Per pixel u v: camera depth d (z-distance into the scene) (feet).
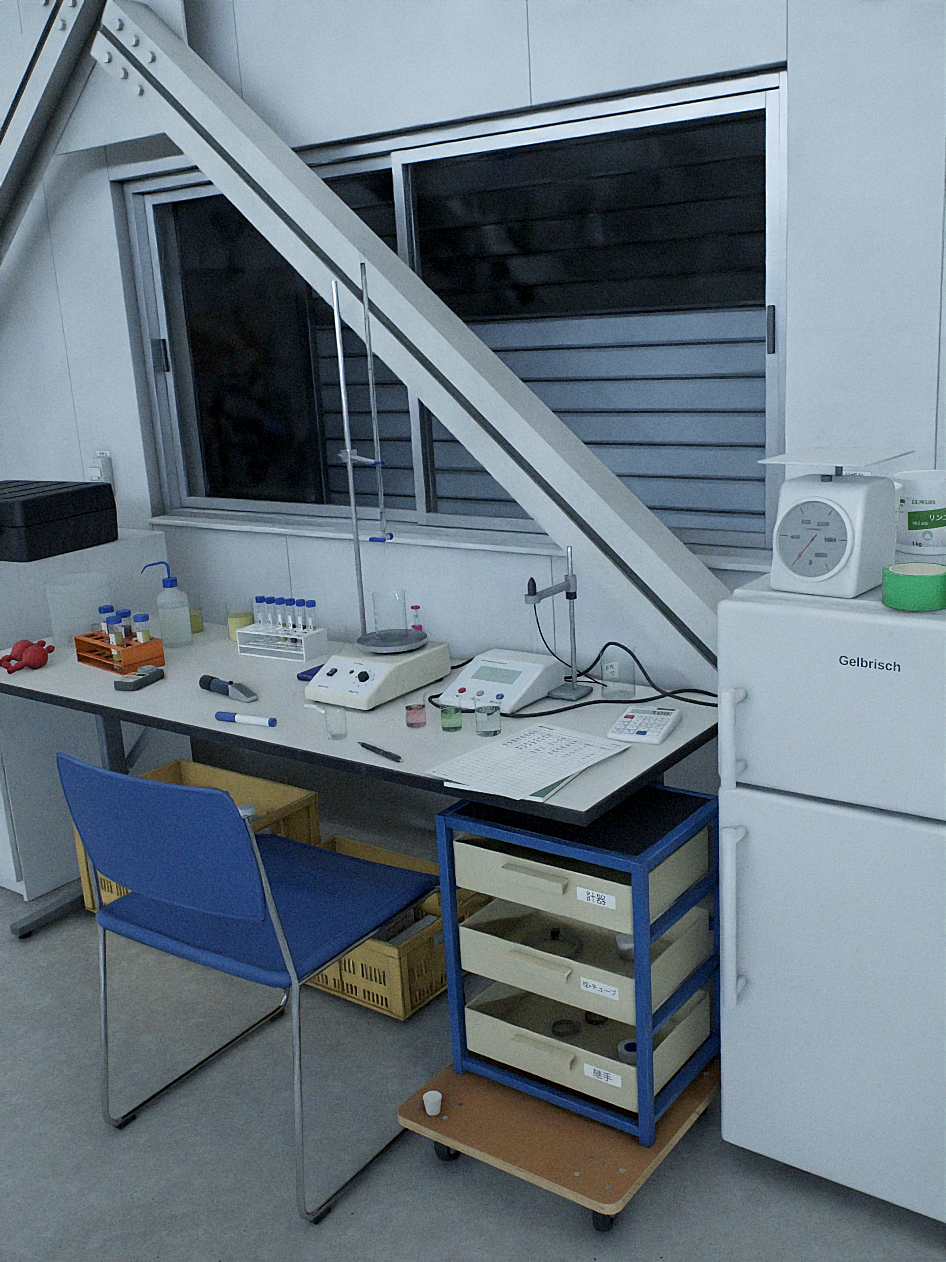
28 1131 7.738
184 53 10.291
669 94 8.704
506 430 8.967
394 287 9.259
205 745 13.338
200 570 12.727
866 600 6.016
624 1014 6.559
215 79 10.247
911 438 8.123
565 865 7.234
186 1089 8.073
